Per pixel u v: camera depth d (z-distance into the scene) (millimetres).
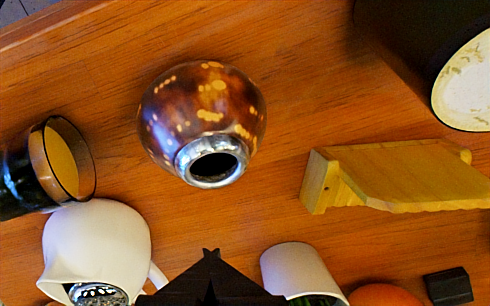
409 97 378
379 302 488
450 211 449
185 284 179
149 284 579
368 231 479
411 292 532
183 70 346
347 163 391
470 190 333
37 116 434
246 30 359
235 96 327
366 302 497
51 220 495
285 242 503
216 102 325
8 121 442
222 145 318
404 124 394
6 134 452
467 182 342
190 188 469
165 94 345
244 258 528
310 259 479
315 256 485
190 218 497
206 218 494
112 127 432
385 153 395
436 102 264
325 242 496
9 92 421
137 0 354
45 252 488
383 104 385
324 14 344
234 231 501
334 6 339
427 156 380
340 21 345
